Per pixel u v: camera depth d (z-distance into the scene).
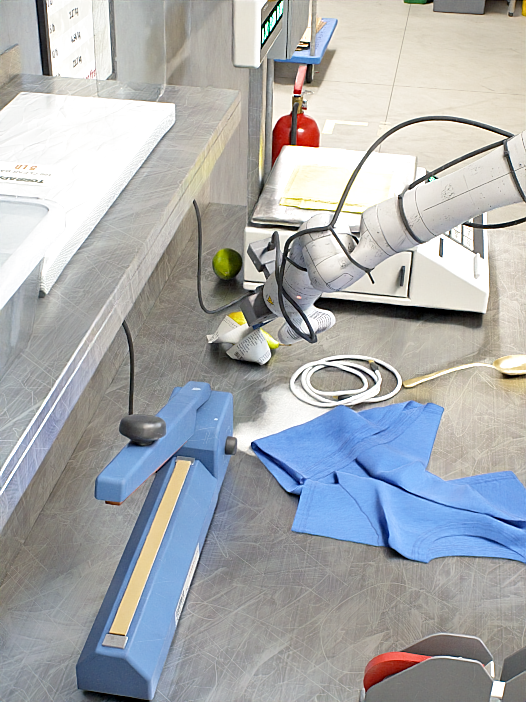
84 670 1.090
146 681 1.082
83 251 0.818
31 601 1.229
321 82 6.028
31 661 1.151
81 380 0.706
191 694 1.117
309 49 5.927
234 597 1.242
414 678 1.029
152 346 1.733
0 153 0.935
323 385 1.642
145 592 1.146
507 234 2.145
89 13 1.435
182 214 0.955
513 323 1.826
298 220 1.801
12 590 1.244
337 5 7.671
